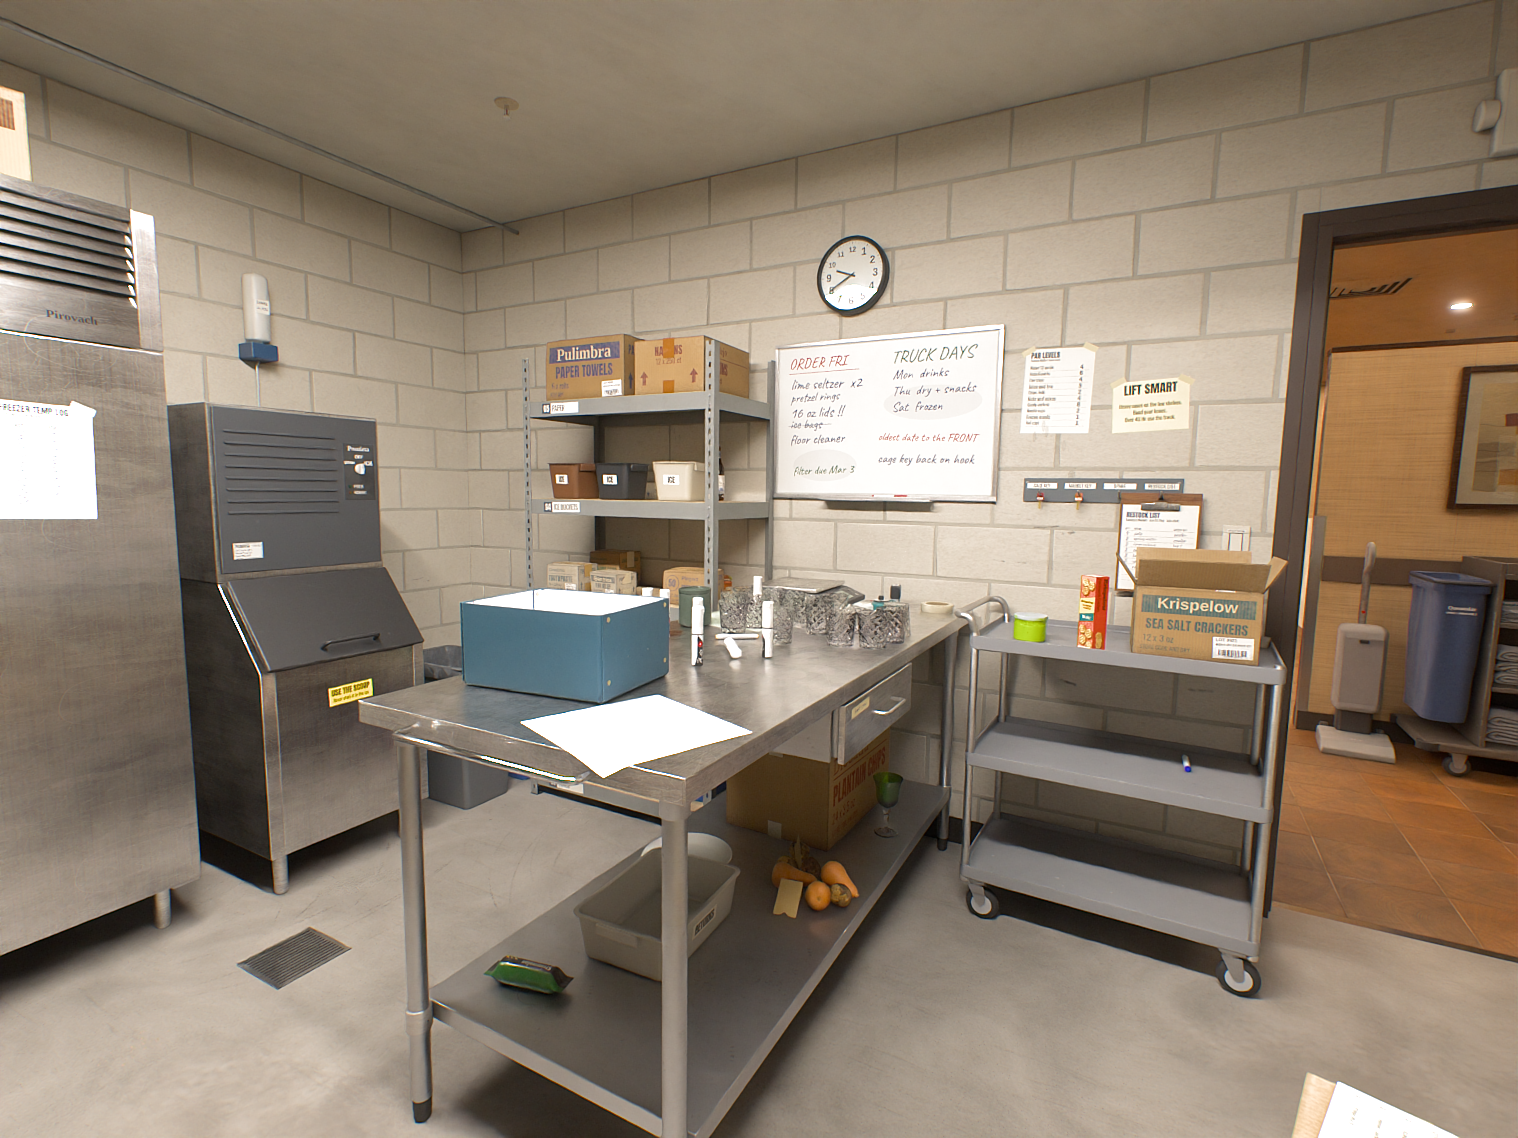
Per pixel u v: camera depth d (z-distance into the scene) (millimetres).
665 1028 1164
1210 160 2204
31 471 1776
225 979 1952
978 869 2242
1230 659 1959
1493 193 1912
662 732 1247
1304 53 2077
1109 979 2001
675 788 1060
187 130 2686
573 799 3113
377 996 1895
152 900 2156
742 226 2970
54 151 2373
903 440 2716
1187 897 2138
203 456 2254
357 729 2497
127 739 1979
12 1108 1541
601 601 1687
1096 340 2393
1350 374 3947
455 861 2584
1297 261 2127
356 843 2704
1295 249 2125
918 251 2642
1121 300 2348
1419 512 3863
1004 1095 1610
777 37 2093
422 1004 1492
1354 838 2854
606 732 1245
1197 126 2211
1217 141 2192
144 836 2027
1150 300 2310
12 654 1768
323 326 3160
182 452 2312
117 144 2512
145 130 2577
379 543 2739
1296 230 2120
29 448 1770
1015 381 2523
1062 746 2354
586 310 3391
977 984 1973
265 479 2377
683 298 3133
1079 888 2179
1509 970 2063
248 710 2261
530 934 1754
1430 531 3848
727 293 3029
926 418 2668
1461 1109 1589
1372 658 3785
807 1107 1571
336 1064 1670
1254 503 2228
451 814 2954
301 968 1997
